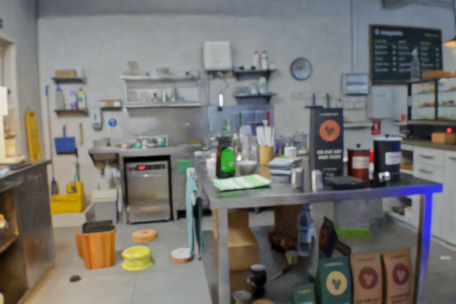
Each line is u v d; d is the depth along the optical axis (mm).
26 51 3955
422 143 3177
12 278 2299
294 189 1469
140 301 2359
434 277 2473
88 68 4423
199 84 4610
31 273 2389
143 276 2735
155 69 4537
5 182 2018
